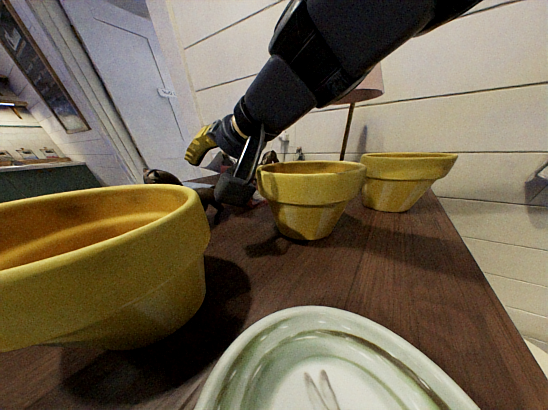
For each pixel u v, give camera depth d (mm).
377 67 249
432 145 414
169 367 85
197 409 58
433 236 185
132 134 1300
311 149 565
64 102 1269
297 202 138
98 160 1633
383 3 66
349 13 71
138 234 51
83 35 983
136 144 1350
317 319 89
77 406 73
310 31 80
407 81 376
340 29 75
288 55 91
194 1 493
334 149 529
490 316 102
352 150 506
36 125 1913
